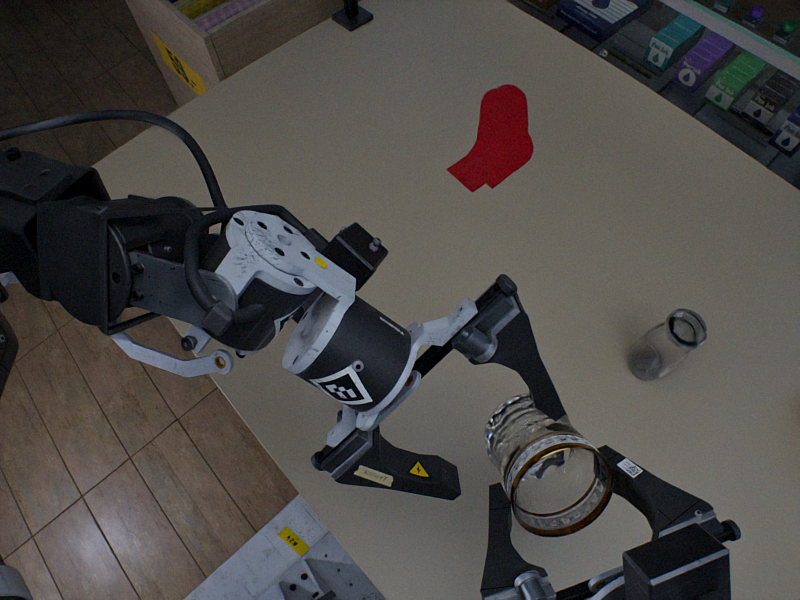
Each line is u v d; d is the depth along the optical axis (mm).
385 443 344
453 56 904
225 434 1355
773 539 529
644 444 588
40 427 1377
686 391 613
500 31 933
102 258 244
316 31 954
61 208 256
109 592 1179
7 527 1254
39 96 2021
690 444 584
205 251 309
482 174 772
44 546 1231
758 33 698
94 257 250
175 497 1282
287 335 674
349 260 316
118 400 1407
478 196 760
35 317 1540
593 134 808
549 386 295
